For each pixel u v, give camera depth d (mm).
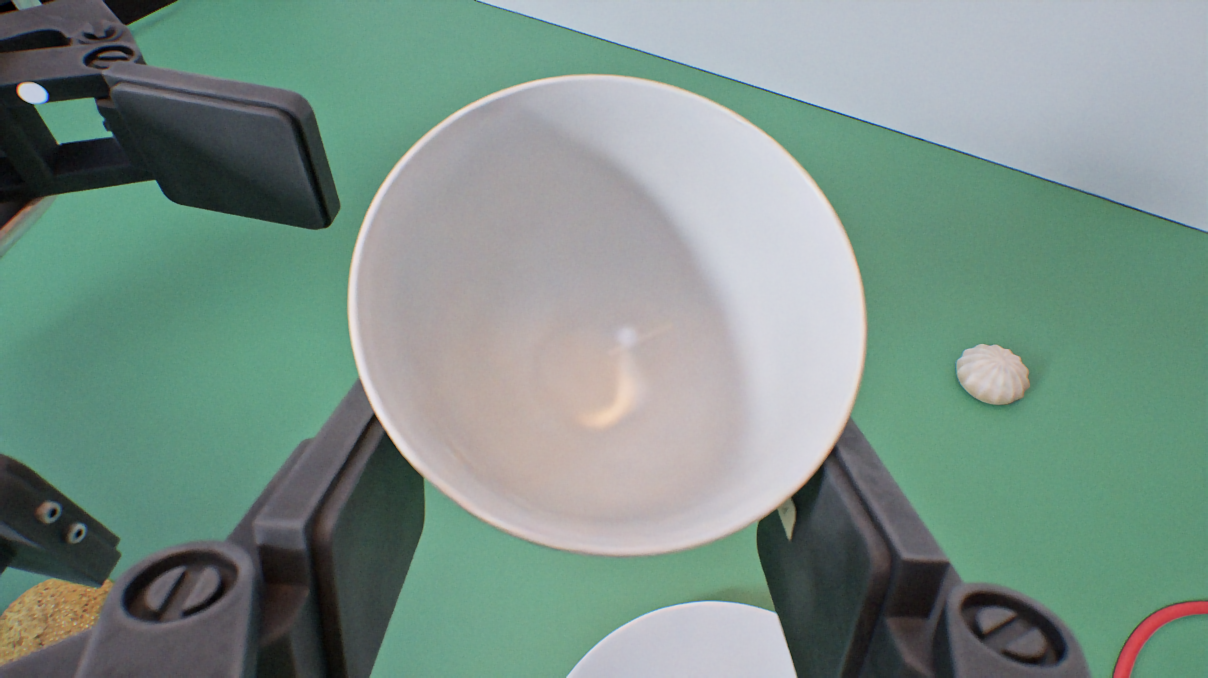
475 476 87
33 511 83
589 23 798
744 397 116
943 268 556
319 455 76
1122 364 491
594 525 85
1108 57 528
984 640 64
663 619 371
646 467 121
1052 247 567
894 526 73
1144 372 486
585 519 93
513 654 382
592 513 103
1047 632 65
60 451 474
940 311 528
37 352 532
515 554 418
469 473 86
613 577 408
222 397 499
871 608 72
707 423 121
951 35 584
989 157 638
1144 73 521
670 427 127
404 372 91
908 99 644
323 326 539
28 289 576
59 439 480
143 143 137
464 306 120
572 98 102
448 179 99
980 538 414
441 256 108
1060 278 545
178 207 637
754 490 86
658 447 125
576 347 135
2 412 497
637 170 115
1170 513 419
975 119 621
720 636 371
